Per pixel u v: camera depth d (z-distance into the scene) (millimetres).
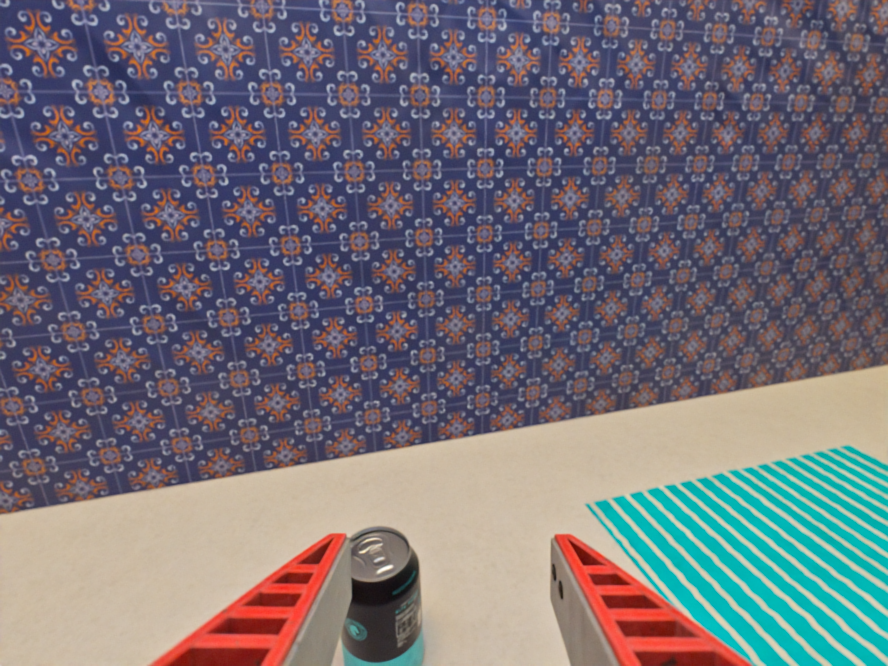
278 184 472
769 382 750
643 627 86
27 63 392
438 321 565
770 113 595
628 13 510
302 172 474
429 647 356
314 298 517
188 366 505
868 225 701
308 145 468
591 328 627
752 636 356
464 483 538
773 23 558
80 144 419
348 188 491
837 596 387
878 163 668
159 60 415
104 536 469
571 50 506
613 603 95
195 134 440
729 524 468
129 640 365
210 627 84
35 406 477
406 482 542
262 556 442
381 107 475
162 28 408
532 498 512
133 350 485
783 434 619
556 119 526
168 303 480
